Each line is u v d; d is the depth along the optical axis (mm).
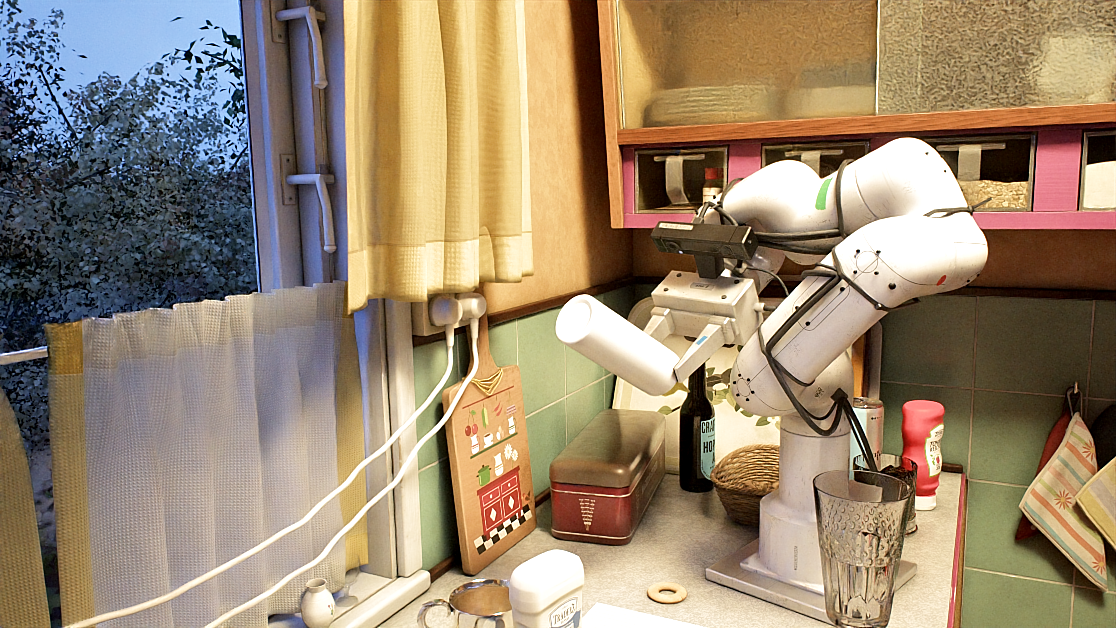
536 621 707
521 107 1024
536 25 1220
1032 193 1093
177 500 751
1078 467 1268
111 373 665
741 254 922
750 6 1148
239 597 820
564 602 725
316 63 880
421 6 846
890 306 776
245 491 806
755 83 1172
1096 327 1259
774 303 1396
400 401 950
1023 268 1299
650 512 1227
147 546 707
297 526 758
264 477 849
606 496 1106
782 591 951
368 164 827
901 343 1389
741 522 1174
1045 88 1009
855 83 1114
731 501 1158
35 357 626
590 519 1117
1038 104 1017
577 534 1126
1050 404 1300
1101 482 1247
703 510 1231
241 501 805
